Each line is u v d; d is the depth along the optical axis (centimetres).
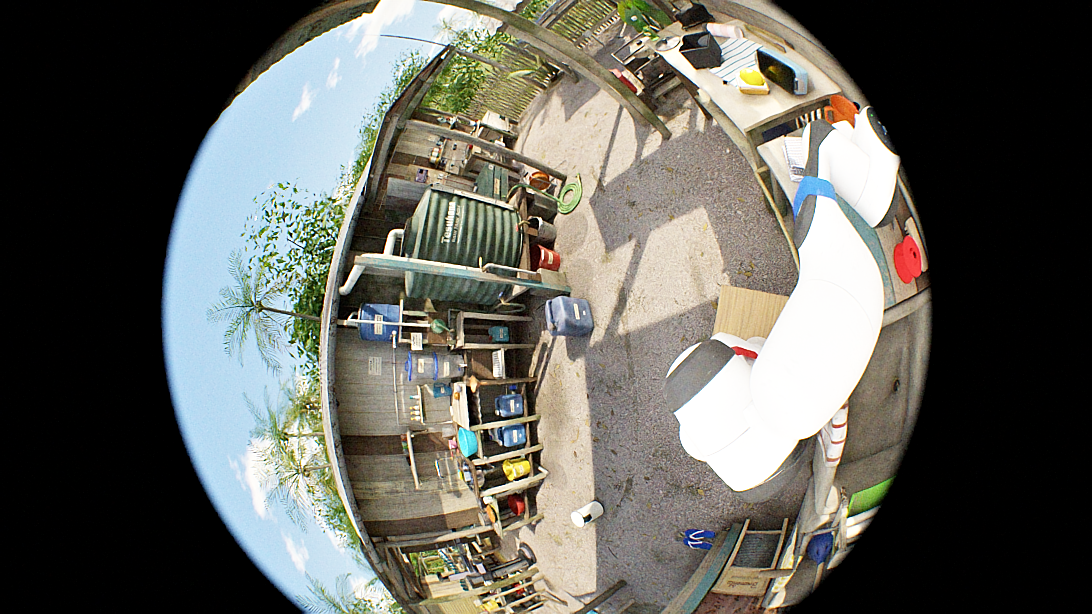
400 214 256.6
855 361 5.7
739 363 18.7
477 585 321.1
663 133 141.1
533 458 268.2
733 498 86.8
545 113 310.1
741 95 37.9
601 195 207.4
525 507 242.3
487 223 204.2
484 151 393.9
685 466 122.6
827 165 8.6
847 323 6.6
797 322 10.8
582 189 230.1
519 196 243.9
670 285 150.8
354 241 229.0
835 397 6.5
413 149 300.3
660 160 153.5
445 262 188.2
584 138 229.6
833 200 8.4
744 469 13.7
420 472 215.8
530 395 282.4
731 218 112.5
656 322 158.5
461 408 223.4
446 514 212.4
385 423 210.6
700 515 100.6
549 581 209.6
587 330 204.7
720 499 94.0
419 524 186.5
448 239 182.6
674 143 140.8
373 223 248.2
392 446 206.8
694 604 29.1
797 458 9.7
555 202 268.1
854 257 6.5
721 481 98.4
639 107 119.7
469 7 40.5
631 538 138.0
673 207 147.8
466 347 231.4
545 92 319.8
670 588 85.0
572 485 207.8
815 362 8.3
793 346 10.4
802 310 10.7
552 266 248.5
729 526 79.5
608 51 187.5
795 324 10.9
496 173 322.3
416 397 229.5
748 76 27.5
